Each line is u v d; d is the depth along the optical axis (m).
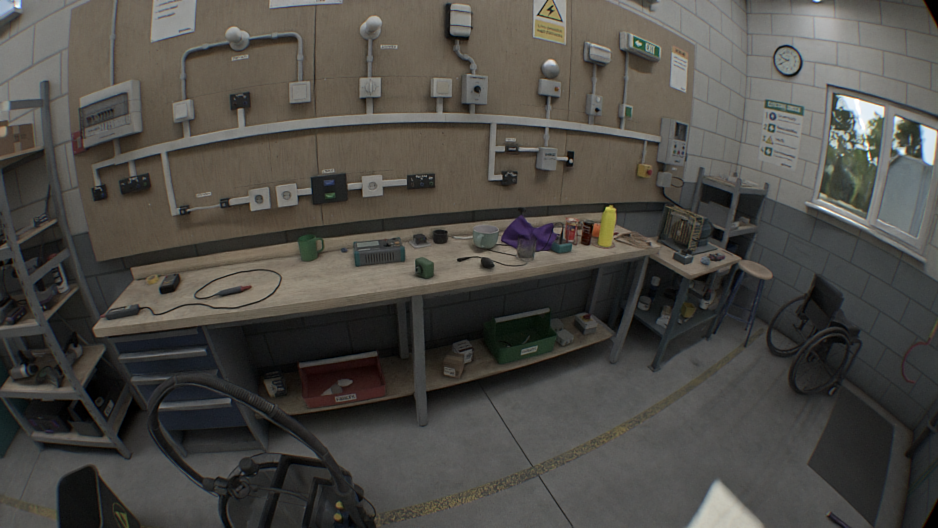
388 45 1.169
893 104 0.785
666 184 1.988
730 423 1.411
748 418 1.408
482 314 1.955
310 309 1.086
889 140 0.912
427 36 1.203
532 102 1.488
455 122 1.409
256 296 1.080
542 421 1.622
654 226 2.238
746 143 2.282
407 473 1.330
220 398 1.120
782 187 2.012
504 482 1.292
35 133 0.631
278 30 0.986
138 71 0.800
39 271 0.673
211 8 0.830
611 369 1.969
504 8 1.243
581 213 1.916
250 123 1.102
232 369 1.185
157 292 1.045
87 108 0.698
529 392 1.824
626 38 1.449
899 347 0.933
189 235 1.165
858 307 1.360
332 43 1.090
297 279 1.210
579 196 1.813
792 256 2.001
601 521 1.061
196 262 1.238
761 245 2.317
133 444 1.110
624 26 1.460
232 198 1.189
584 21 1.382
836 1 0.878
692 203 2.334
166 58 0.838
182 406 1.032
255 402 0.618
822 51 1.233
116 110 0.773
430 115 1.343
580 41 1.425
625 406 1.670
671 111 1.821
